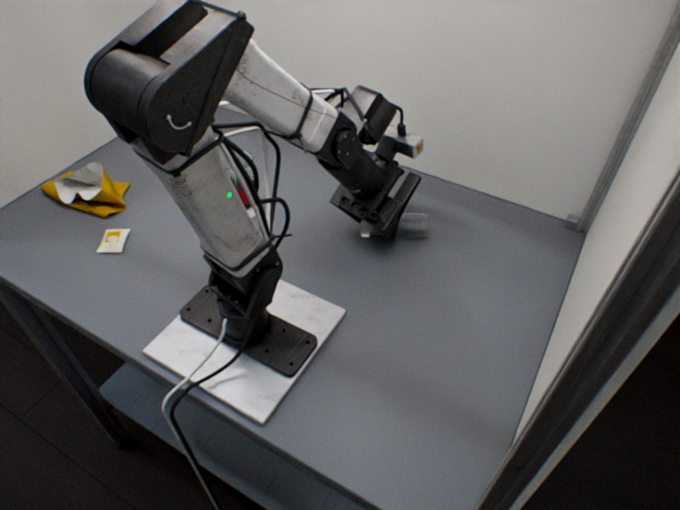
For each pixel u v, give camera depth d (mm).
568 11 671
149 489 1342
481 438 599
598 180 780
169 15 404
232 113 1134
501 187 903
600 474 1371
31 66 851
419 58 827
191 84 381
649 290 206
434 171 958
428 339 701
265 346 667
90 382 1200
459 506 545
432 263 804
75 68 923
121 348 689
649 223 197
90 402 1227
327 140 575
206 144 438
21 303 962
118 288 765
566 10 671
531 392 632
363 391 644
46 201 913
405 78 864
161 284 771
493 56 762
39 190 937
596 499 1324
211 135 438
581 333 255
